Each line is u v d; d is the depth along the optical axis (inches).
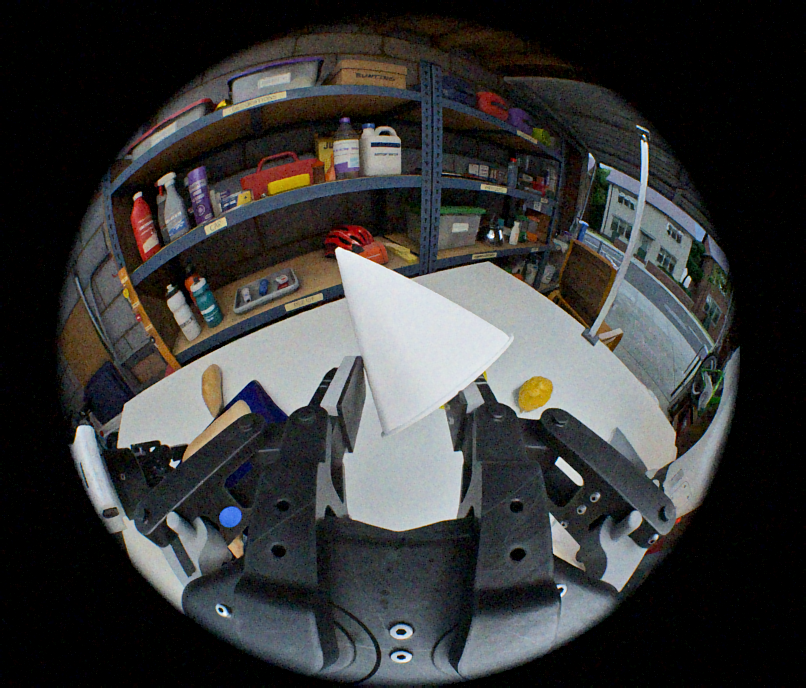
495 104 16.23
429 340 3.07
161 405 13.94
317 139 22.33
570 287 48.54
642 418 11.89
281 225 33.10
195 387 16.18
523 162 44.08
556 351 19.13
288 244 36.40
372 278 3.80
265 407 14.80
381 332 3.42
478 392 2.59
